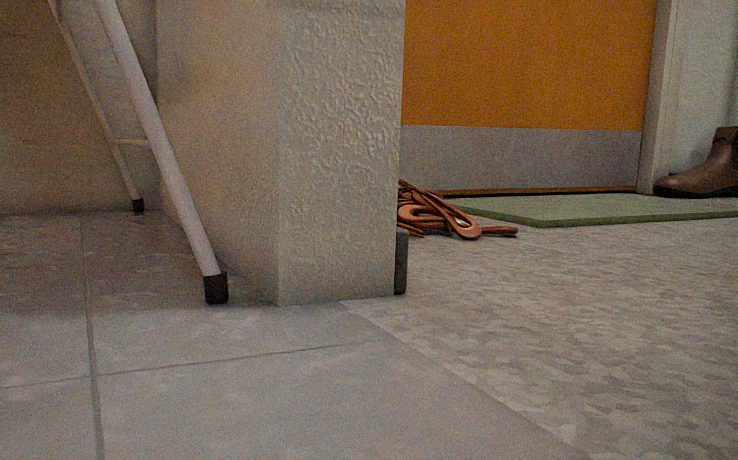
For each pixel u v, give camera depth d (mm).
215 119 599
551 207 1054
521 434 250
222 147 577
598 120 1409
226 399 280
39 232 761
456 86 1248
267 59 433
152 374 308
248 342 359
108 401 276
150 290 479
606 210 1014
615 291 496
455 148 1270
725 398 289
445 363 329
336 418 262
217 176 603
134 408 269
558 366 327
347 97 429
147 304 438
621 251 681
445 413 269
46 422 255
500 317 417
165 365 321
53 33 928
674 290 502
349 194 443
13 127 928
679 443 244
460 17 1224
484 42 1256
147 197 1022
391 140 449
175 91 820
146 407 271
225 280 442
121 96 980
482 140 1293
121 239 717
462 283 516
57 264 571
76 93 954
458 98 1254
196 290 480
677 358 342
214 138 607
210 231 647
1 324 387
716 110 1518
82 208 986
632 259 635
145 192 1020
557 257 640
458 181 1287
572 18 1332
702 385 304
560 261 619
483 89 1274
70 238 719
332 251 445
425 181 1255
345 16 419
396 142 450
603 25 1368
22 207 952
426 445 240
